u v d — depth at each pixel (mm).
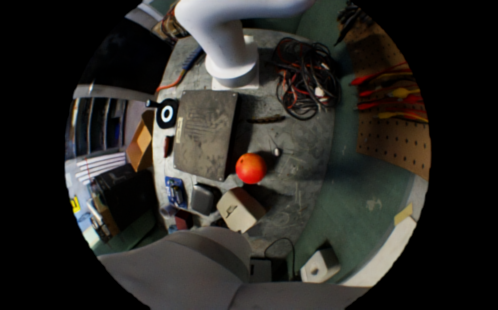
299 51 262
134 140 1221
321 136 304
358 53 103
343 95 234
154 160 366
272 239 376
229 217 268
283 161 325
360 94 132
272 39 262
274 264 412
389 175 84
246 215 246
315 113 283
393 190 66
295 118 291
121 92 533
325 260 139
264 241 381
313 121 299
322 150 310
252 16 75
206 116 257
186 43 281
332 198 256
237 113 280
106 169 919
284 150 320
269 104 304
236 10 59
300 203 342
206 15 59
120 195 707
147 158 1125
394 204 53
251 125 317
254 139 323
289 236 369
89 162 495
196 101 253
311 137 307
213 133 261
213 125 258
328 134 300
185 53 290
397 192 54
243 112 313
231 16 71
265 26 581
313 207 341
